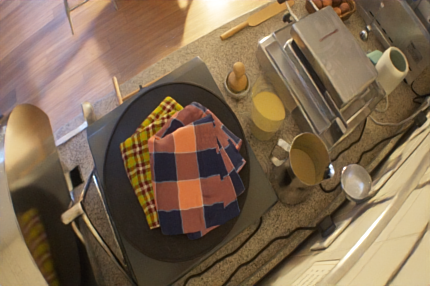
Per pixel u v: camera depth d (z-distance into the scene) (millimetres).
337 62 642
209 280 657
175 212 528
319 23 680
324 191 740
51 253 321
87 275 406
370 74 639
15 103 1762
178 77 696
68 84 1830
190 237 534
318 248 505
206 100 647
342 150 782
